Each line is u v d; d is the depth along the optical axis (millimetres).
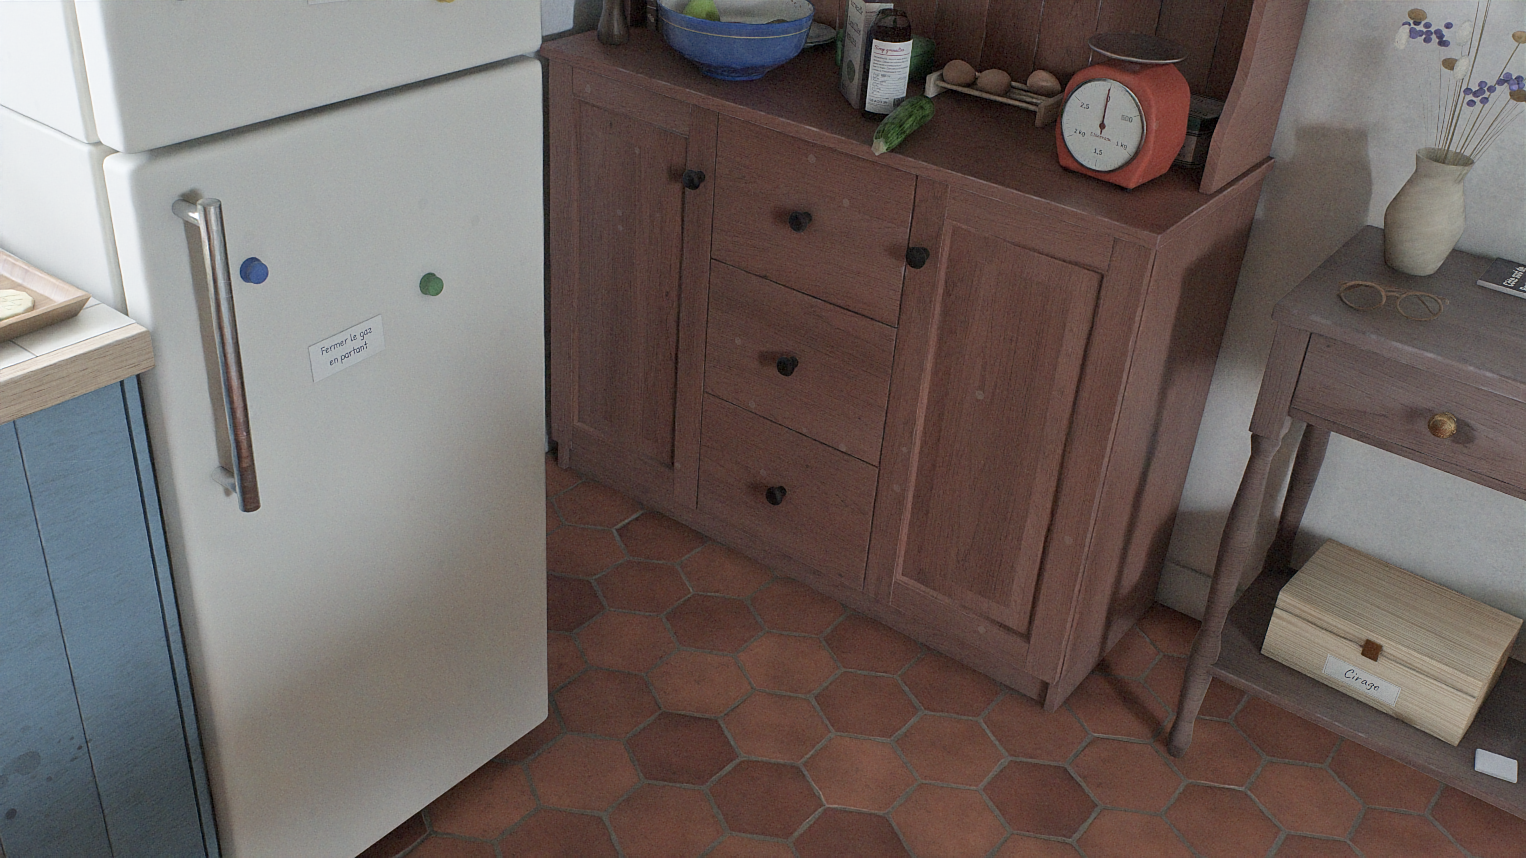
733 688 2385
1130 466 2232
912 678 2439
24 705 1479
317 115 1483
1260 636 2280
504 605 2029
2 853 1525
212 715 1670
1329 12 2116
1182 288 2117
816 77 2417
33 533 1415
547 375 2884
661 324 2570
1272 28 2020
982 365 2186
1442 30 2034
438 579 1892
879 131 2104
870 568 2485
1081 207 1987
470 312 1758
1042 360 2119
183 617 1616
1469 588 2317
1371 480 2347
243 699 1685
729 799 2169
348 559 1742
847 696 2388
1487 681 2072
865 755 2271
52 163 1405
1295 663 2209
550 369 2885
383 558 1792
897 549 2431
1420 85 2079
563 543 2701
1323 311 1893
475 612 1981
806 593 2622
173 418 1465
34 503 1405
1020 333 2124
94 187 1376
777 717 2332
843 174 2206
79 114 1340
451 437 1812
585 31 2633
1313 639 2174
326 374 1605
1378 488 2345
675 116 2365
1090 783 2253
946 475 2309
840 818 2151
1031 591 2301
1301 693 2166
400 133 1568
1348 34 2111
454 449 1825
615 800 2150
